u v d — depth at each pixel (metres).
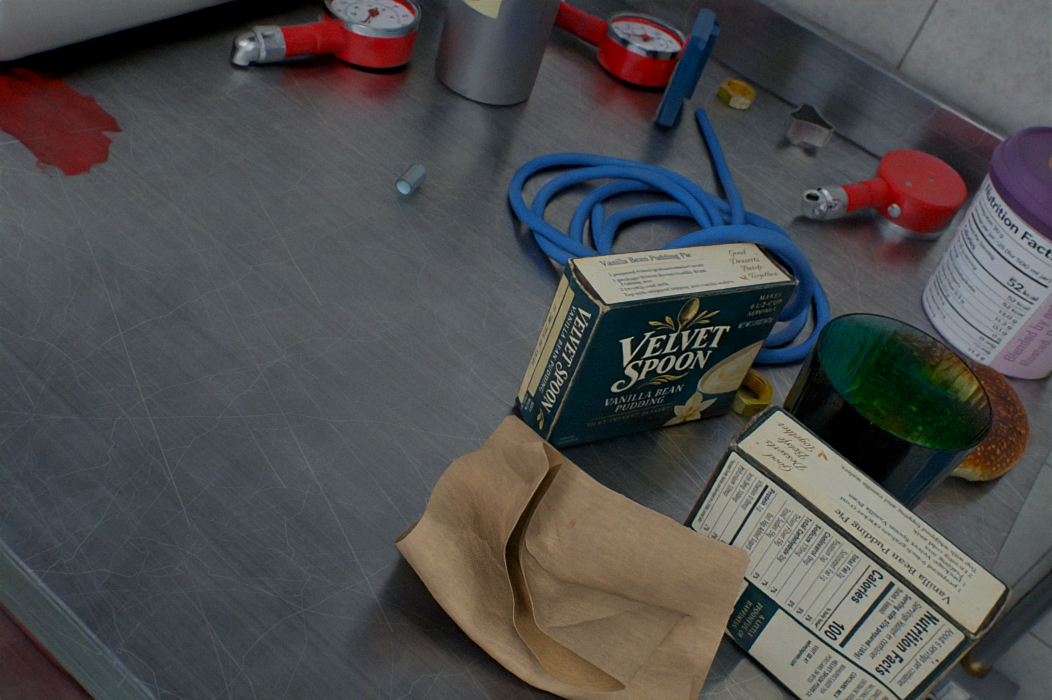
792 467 0.405
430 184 0.622
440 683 0.399
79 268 0.499
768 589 0.419
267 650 0.389
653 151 0.717
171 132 0.591
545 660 0.403
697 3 0.831
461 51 0.682
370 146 0.633
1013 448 0.557
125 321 0.484
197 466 0.438
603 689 0.388
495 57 0.677
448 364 0.520
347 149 0.624
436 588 0.400
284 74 0.663
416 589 0.425
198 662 0.379
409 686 0.395
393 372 0.507
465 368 0.522
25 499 0.406
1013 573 0.898
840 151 0.790
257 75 0.654
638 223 0.651
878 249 0.706
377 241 0.572
